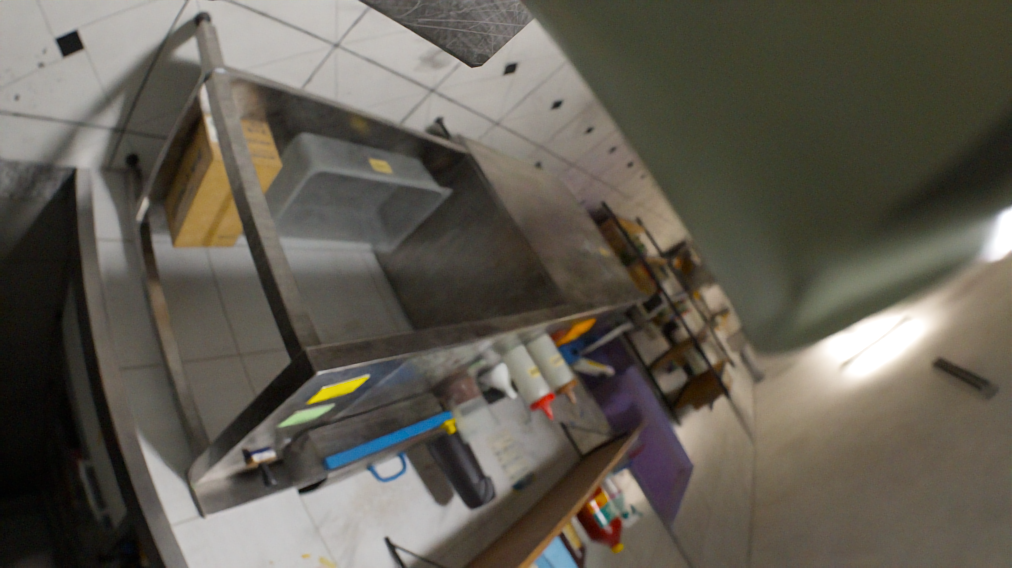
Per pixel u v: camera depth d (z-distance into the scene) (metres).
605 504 1.455
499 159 1.803
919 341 4.051
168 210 0.962
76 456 1.829
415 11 0.186
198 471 0.760
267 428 0.669
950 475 1.915
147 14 0.765
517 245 1.516
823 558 2.228
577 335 1.674
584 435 2.215
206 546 0.740
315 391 0.625
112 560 1.253
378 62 1.328
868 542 2.031
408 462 1.324
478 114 1.846
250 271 1.288
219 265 1.205
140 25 0.775
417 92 1.545
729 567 2.545
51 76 0.704
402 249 1.745
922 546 1.620
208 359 1.018
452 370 1.056
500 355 1.242
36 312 1.213
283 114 1.001
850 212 0.051
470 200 1.602
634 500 2.183
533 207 1.756
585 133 2.479
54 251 1.091
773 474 4.013
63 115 0.801
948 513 1.660
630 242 3.554
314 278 1.490
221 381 1.013
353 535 1.029
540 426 1.979
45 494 2.452
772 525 3.100
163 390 0.874
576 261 1.761
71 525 1.707
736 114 0.062
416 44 1.344
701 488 2.986
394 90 1.476
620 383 4.053
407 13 0.185
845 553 2.108
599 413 2.450
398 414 1.026
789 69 0.053
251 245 0.670
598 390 4.151
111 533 1.055
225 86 0.783
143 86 0.909
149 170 1.134
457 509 1.342
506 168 1.799
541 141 2.314
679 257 7.728
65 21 0.635
